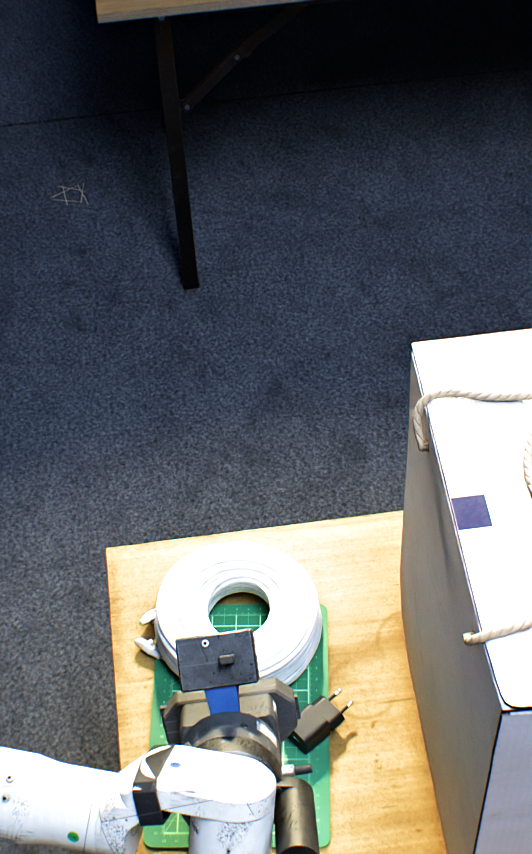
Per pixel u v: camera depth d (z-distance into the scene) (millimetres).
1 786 1133
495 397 1158
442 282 2821
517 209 2943
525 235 2895
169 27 2357
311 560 1573
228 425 2616
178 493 2524
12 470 2570
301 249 2893
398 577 1555
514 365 1187
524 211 2938
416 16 3365
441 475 1126
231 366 2704
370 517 1606
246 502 2507
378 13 3378
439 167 3031
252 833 1098
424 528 1254
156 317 2790
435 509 1179
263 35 2408
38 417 2644
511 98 3165
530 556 1069
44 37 3367
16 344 2760
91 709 2267
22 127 3164
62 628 2361
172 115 2498
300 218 2949
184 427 2617
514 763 1059
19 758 1153
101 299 2826
